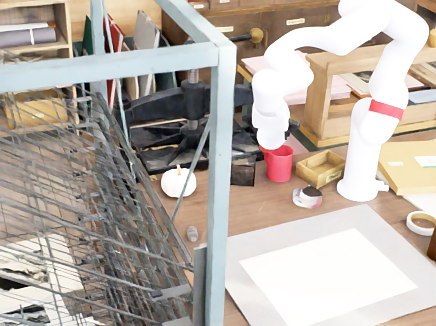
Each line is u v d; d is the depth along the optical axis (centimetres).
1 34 374.2
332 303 163.1
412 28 171.4
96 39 181.3
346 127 238.8
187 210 196.6
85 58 88.1
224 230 110.7
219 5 403.7
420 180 208.6
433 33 243.6
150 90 437.9
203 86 234.2
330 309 161.3
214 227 109.6
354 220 193.7
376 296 165.7
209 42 94.6
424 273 174.0
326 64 227.3
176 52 91.0
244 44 421.2
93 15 177.5
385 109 179.8
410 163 217.5
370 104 182.2
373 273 173.3
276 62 165.6
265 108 169.5
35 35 379.8
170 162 232.1
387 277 172.1
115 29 404.1
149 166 230.3
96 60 87.6
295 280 170.0
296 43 170.4
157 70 91.0
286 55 164.9
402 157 220.8
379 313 160.6
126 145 162.8
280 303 162.5
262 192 206.2
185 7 108.0
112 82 410.0
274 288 167.2
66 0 370.8
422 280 171.6
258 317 158.3
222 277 116.2
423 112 249.5
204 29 99.2
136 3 442.0
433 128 258.1
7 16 409.2
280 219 194.1
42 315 192.0
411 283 170.4
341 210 197.9
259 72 164.4
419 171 213.3
